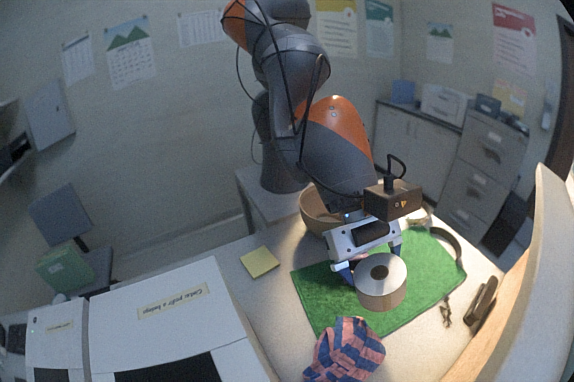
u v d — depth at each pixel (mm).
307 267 497
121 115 963
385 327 347
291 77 330
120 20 642
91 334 153
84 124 853
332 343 315
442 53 1210
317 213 627
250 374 145
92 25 558
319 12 1110
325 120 307
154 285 224
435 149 1398
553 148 536
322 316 392
